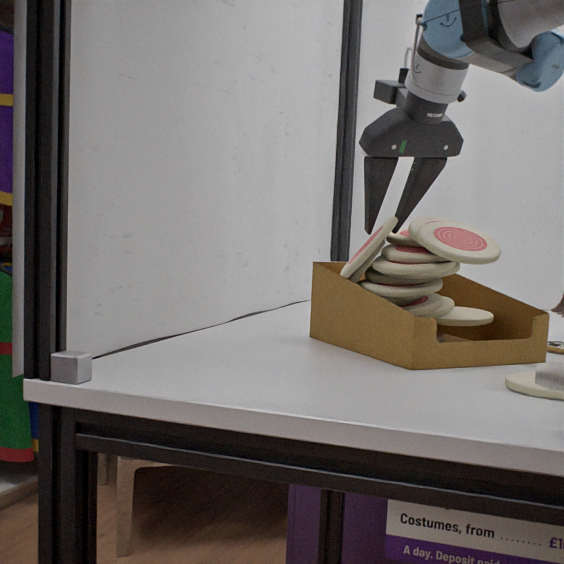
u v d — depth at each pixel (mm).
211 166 1174
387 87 1020
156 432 777
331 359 990
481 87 1640
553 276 1629
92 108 892
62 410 810
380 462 707
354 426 701
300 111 1508
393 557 1983
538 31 756
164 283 1089
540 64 837
